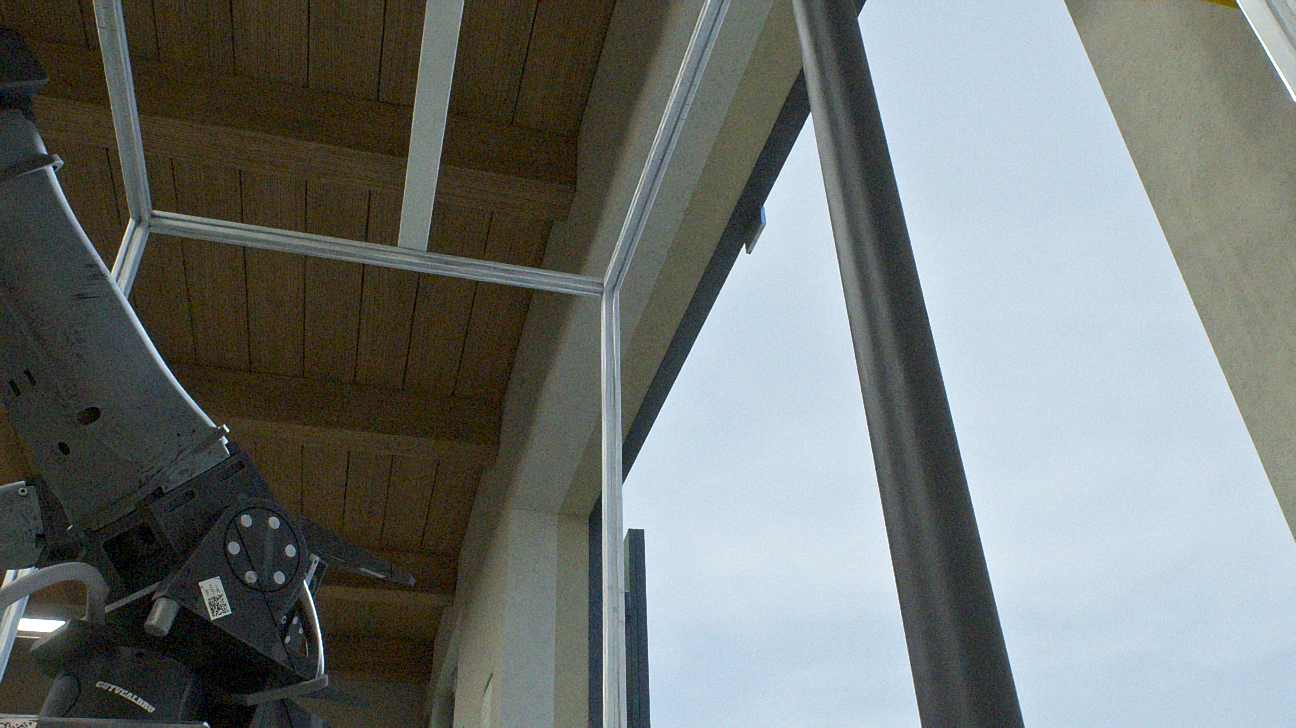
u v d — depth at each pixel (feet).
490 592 11.616
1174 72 1.952
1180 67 1.937
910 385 0.739
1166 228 1.919
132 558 1.478
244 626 1.402
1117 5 2.143
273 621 1.441
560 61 8.938
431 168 4.055
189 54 8.757
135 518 1.407
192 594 1.357
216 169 9.801
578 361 8.807
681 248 7.714
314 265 10.916
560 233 9.872
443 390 12.819
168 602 1.329
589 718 9.792
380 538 15.939
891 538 0.698
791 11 6.098
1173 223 1.903
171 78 8.709
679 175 7.122
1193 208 1.858
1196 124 1.878
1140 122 2.027
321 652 1.501
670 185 7.195
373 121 9.038
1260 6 1.106
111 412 1.407
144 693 1.299
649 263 7.837
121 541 1.475
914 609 0.658
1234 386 1.715
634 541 11.405
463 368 12.471
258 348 12.032
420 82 3.722
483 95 9.199
